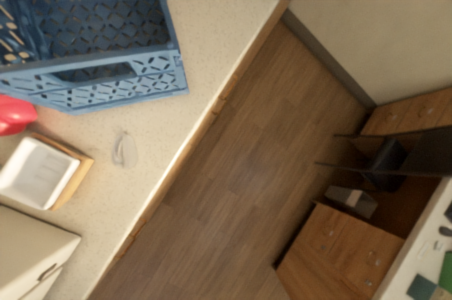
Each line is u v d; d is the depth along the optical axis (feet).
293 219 4.756
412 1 2.516
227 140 4.006
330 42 3.785
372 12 2.901
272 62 4.038
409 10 2.620
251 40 0.994
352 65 3.974
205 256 4.239
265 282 4.791
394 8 2.698
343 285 2.914
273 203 4.531
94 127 0.851
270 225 4.594
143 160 0.926
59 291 0.904
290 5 3.562
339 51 3.852
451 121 2.860
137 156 0.913
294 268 3.976
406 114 3.667
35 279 0.661
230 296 4.565
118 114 0.870
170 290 4.124
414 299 2.368
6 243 0.647
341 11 3.145
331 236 3.617
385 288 2.386
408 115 3.613
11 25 0.726
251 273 4.637
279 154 4.391
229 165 4.095
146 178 0.942
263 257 4.668
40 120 0.793
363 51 3.556
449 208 2.442
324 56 4.165
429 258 2.515
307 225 4.364
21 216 0.781
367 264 2.783
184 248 4.078
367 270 2.737
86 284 0.933
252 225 4.457
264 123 4.182
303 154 4.571
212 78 0.961
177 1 0.870
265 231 4.579
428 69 3.173
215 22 0.928
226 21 0.941
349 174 5.055
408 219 3.734
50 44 0.767
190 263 4.164
